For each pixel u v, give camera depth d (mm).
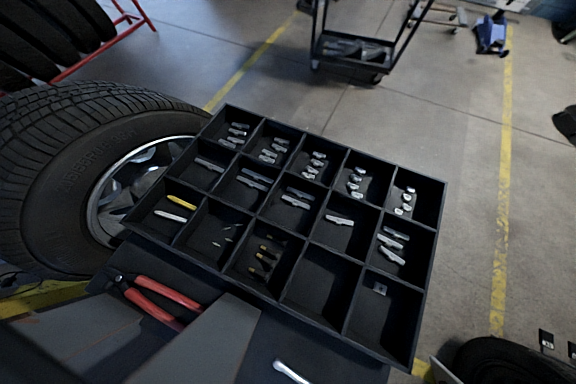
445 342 965
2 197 227
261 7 2264
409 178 384
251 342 281
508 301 1041
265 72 1792
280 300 270
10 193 226
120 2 2291
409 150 1447
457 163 1403
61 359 189
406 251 335
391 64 1562
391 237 345
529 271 1104
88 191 299
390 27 2120
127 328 267
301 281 315
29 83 1420
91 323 242
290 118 1565
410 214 363
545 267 1113
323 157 407
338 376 266
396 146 1461
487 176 1361
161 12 2204
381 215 322
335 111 1601
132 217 328
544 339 841
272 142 428
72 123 253
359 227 352
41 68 1422
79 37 1507
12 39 1237
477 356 839
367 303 302
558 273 1099
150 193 341
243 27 2090
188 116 411
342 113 1592
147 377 125
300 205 362
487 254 1142
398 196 378
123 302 301
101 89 315
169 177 348
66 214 281
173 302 301
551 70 1853
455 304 1035
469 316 1012
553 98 1692
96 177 298
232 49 1930
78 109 273
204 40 1988
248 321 245
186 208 364
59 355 191
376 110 1609
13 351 87
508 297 1049
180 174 390
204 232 346
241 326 228
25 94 279
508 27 2155
